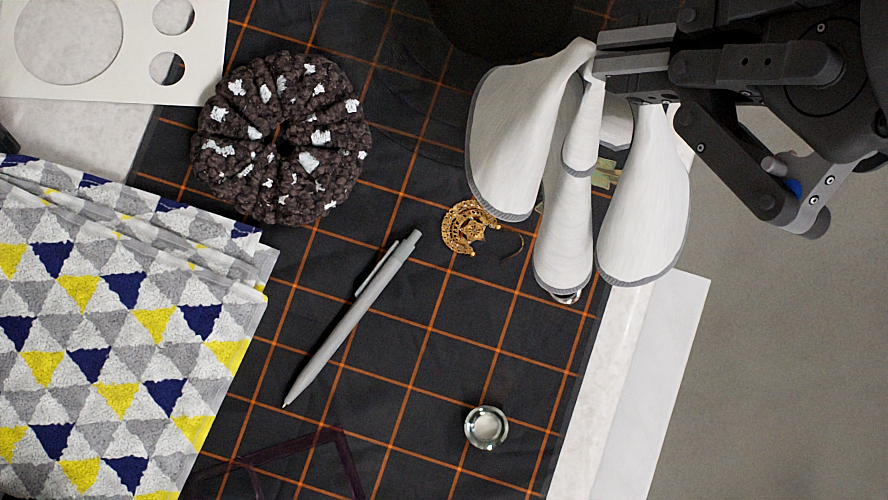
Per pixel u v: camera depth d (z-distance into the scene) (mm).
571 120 696
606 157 1052
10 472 983
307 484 1003
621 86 563
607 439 1023
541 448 1007
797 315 1891
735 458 1852
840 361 1878
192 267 1019
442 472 1004
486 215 1041
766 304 1895
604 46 569
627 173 628
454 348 1022
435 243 1039
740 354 1881
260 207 1030
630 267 664
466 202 1044
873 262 1906
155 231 1029
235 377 1019
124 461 991
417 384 1017
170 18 1079
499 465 1005
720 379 1874
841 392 1869
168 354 1006
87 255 1022
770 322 1890
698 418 1863
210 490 1002
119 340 1009
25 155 1038
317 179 1034
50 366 1005
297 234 1041
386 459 1006
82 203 1034
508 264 1035
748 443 1856
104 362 1005
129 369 1004
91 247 1023
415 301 1030
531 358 1020
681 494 1843
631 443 1028
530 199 648
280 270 1035
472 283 1032
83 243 1024
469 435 997
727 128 523
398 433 1010
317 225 1042
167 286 1017
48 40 1076
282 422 1012
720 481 1846
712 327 1889
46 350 1008
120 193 1040
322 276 1034
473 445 1002
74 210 1033
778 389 1871
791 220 498
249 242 1031
